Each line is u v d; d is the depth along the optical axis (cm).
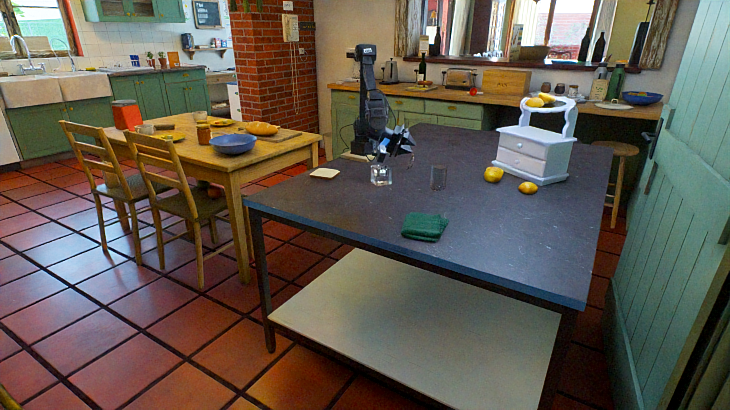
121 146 259.7
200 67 567.5
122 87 488.5
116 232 297.4
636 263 165.9
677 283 121.9
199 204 235.6
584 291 102.2
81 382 172.2
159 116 536.7
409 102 362.8
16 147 414.2
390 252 126.9
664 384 117.9
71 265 256.0
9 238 287.8
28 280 240.7
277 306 220.0
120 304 220.6
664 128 156.5
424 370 150.5
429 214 143.8
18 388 169.1
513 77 332.2
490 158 206.4
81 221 313.6
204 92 587.3
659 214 149.1
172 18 548.5
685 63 151.2
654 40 299.7
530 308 184.4
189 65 565.8
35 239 286.8
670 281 127.5
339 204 151.3
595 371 179.8
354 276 207.1
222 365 181.4
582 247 122.8
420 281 203.4
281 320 175.6
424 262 121.2
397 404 163.3
